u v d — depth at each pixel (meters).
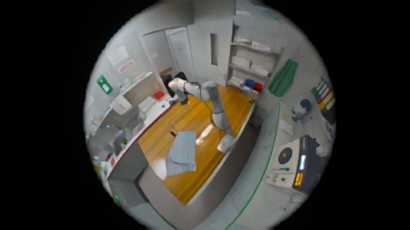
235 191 0.891
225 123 0.458
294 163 0.363
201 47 1.283
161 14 0.493
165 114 1.146
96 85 0.361
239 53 1.145
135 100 1.090
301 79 0.705
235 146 1.654
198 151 0.823
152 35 1.290
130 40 0.482
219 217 0.586
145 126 1.009
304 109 0.772
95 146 0.479
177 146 0.850
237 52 1.151
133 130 1.156
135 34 0.476
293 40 0.420
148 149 0.825
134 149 0.906
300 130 0.833
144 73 1.000
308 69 0.517
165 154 0.800
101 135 0.622
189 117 1.093
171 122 1.056
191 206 0.965
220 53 1.219
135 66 0.805
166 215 0.771
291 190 0.275
